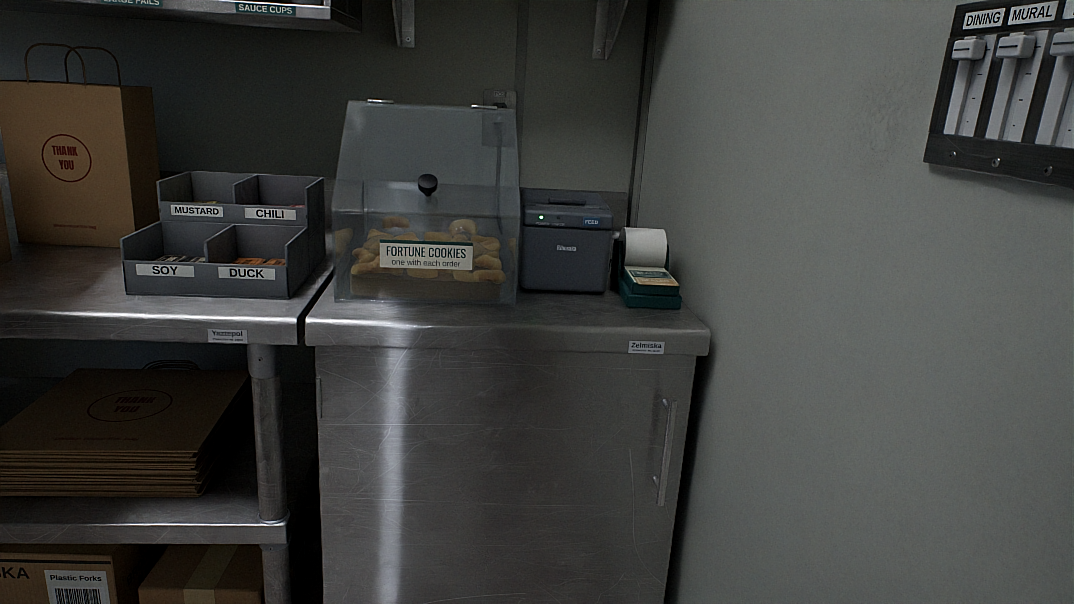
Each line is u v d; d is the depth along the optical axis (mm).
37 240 1249
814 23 764
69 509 1108
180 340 952
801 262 776
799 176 787
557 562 1129
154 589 1198
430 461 1059
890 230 615
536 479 1082
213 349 1617
